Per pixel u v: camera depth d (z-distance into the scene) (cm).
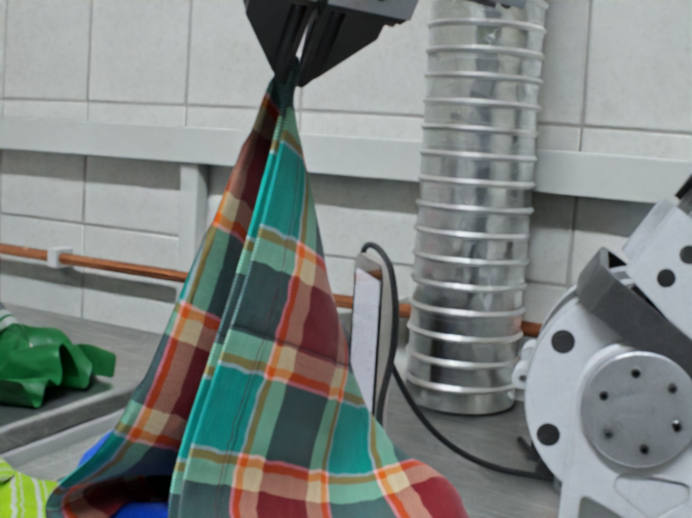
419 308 78.7
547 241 87.2
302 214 48.2
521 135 75.2
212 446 45.2
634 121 82.5
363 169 91.1
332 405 51.3
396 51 92.2
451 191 75.7
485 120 74.2
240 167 46.5
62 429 72.8
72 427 74.0
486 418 77.3
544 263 87.5
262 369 46.8
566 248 86.4
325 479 51.2
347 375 52.7
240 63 100.5
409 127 92.4
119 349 92.7
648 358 30.5
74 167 112.6
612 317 30.8
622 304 30.7
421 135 91.9
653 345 30.5
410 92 92.0
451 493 53.8
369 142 90.5
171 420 44.8
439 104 76.0
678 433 30.5
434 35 76.6
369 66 93.7
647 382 30.6
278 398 47.8
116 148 104.7
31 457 69.7
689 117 80.3
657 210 36.3
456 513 52.1
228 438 45.9
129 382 81.3
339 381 51.7
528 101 75.3
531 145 76.8
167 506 47.8
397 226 93.9
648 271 30.5
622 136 83.1
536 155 83.2
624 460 31.1
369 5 42.8
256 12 43.0
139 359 89.4
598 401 31.1
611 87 83.1
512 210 75.7
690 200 30.6
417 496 53.1
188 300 44.7
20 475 56.6
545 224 87.1
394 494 53.2
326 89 96.1
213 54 102.0
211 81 102.4
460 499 54.0
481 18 73.2
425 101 77.8
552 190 82.9
